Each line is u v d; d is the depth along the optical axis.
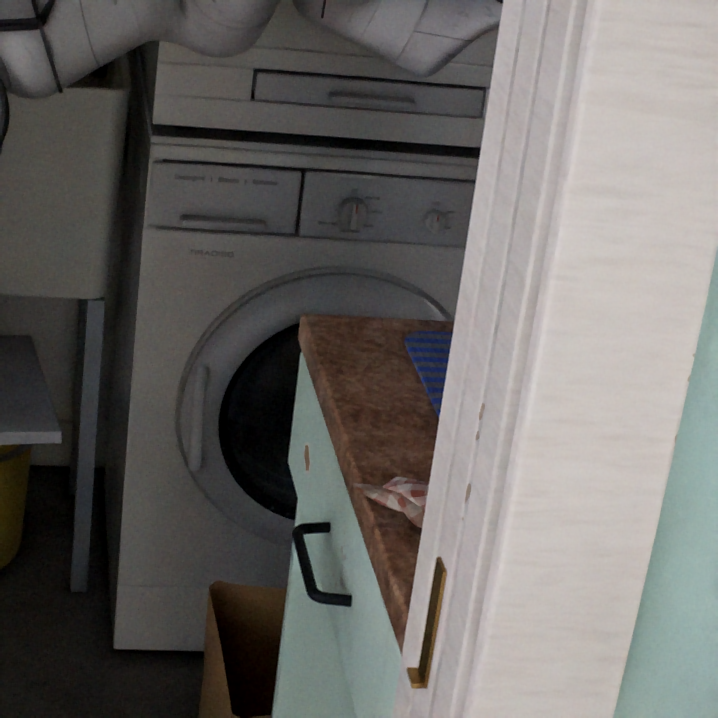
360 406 1.455
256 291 2.424
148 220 2.344
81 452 2.690
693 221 0.801
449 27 1.586
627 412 0.837
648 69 0.766
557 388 0.825
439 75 2.331
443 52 1.592
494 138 0.886
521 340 0.829
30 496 3.076
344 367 1.529
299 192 2.363
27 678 2.544
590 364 0.823
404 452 1.382
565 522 0.858
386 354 1.569
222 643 2.147
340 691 1.800
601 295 0.809
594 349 0.820
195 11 1.530
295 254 2.403
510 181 0.852
